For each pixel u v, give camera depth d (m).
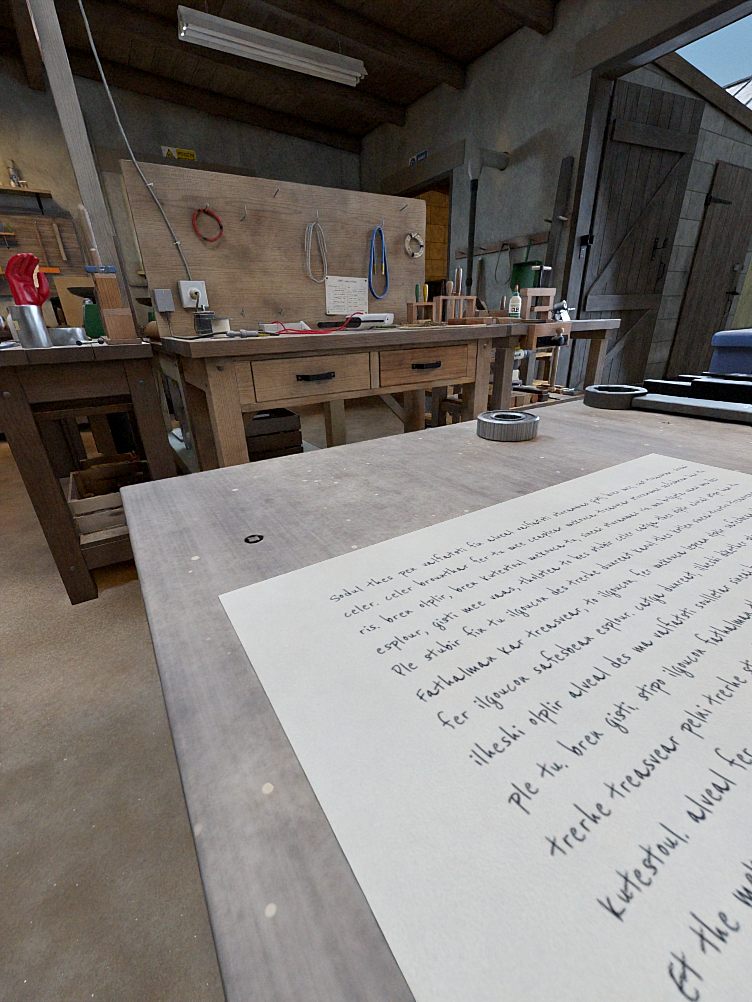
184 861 0.796
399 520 0.153
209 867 0.057
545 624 0.098
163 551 0.137
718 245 4.158
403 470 0.202
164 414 3.031
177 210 1.485
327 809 0.063
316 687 0.084
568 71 2.887
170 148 4.051
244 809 0.064
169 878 0.773
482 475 0.193
